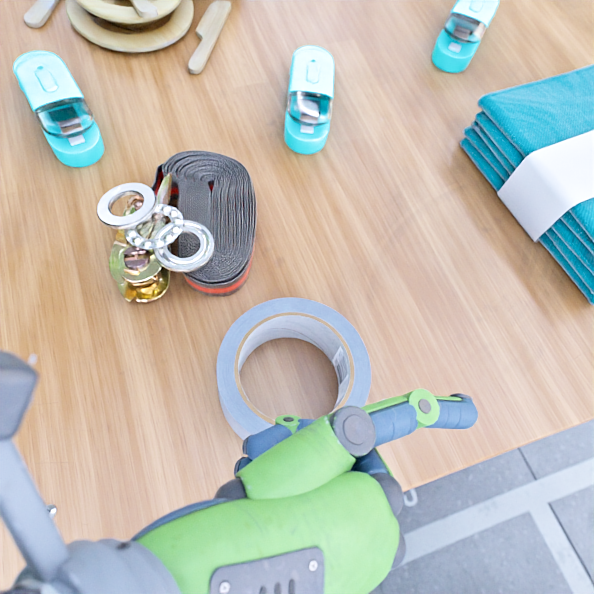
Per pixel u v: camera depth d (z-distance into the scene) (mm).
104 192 447
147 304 402
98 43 519
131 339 387
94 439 352
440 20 609
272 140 496
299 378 387
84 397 364
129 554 143
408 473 363
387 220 466
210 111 505
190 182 428
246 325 354
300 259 437
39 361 373
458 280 444
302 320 369
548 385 406
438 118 534
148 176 460
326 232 453
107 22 539
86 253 417
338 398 374
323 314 365
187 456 353
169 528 157
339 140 506
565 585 1125
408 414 219
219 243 403
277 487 175
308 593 162
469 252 459
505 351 416
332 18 591
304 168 484
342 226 458
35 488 125
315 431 198
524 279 451
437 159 507
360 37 581
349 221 461
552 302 443
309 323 370
